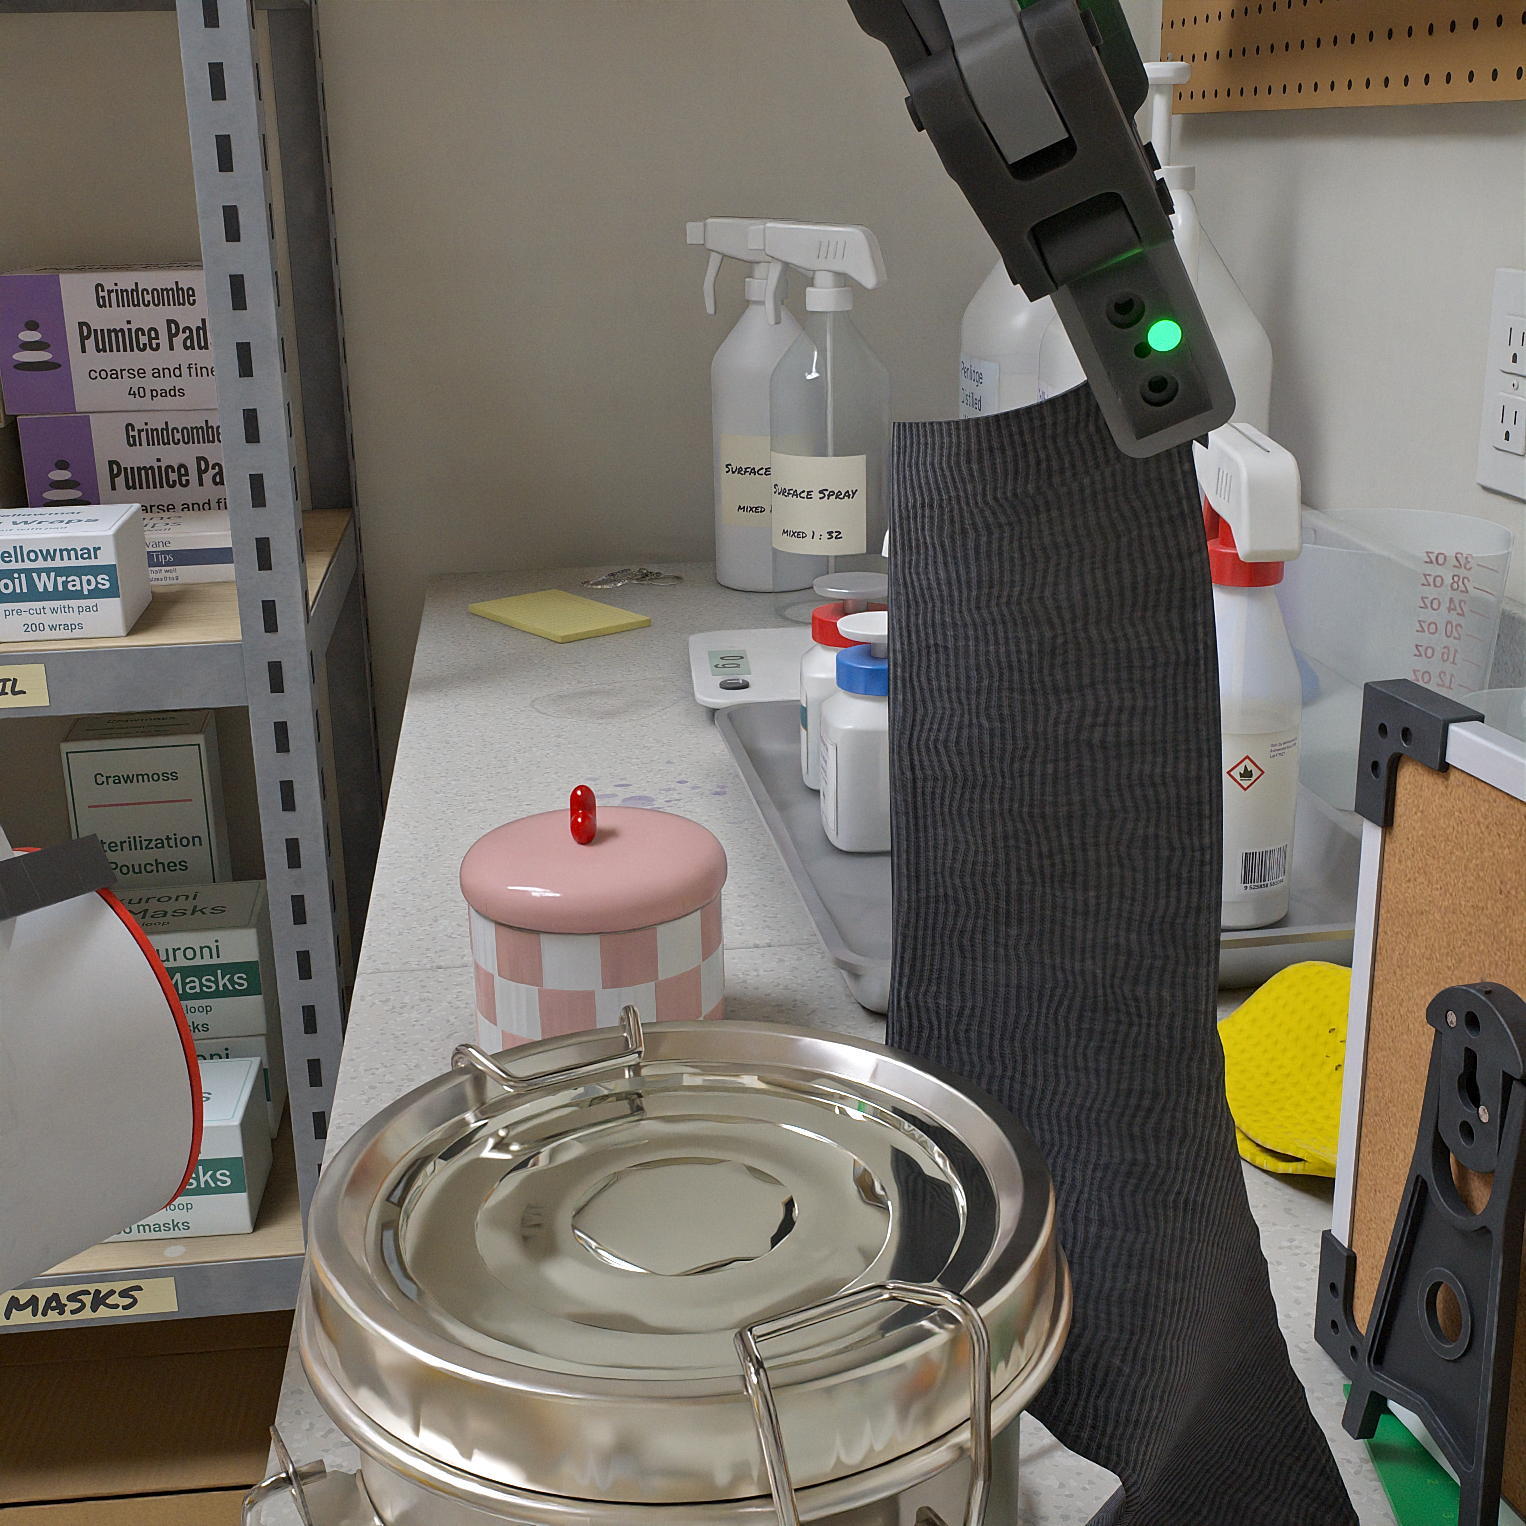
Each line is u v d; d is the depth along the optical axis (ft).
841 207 5.172
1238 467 2.526
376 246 5.061
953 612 1.247
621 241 5.131
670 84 5.028
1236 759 2.642
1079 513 1.187
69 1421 4.812
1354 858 2.823
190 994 4.641
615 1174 1.182
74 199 4.941
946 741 1.274
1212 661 1.200
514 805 3.345
